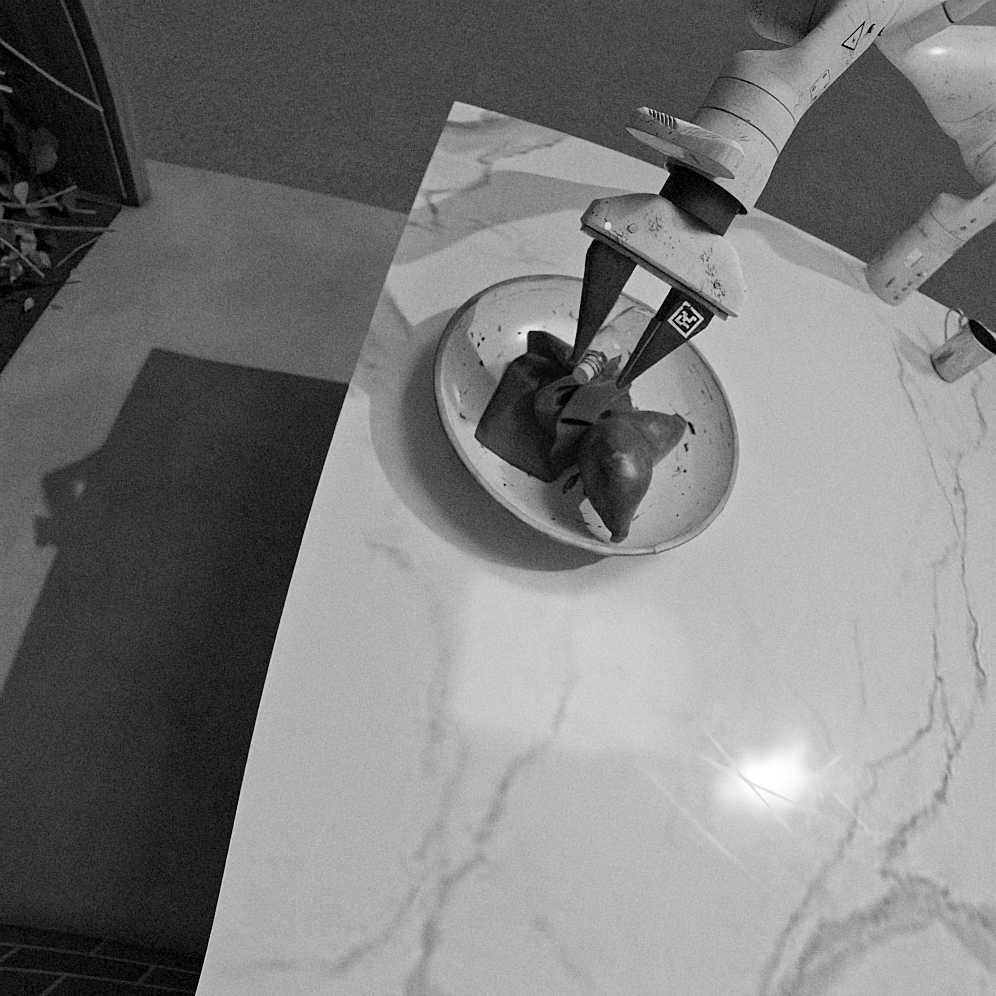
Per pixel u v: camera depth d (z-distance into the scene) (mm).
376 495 513
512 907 386
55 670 1039
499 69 2680
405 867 384
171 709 1078
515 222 728
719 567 567
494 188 753
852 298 886
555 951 375
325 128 2105
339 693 432
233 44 2296
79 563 1151
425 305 625
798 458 667
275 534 1305
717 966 391
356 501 506
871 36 321
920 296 984
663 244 399
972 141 676
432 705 445
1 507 1148
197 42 2247
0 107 1166
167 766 1025
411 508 516
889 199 3366
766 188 2802
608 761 456
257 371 1481
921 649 589
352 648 450
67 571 1135
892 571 629
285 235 1721
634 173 867
